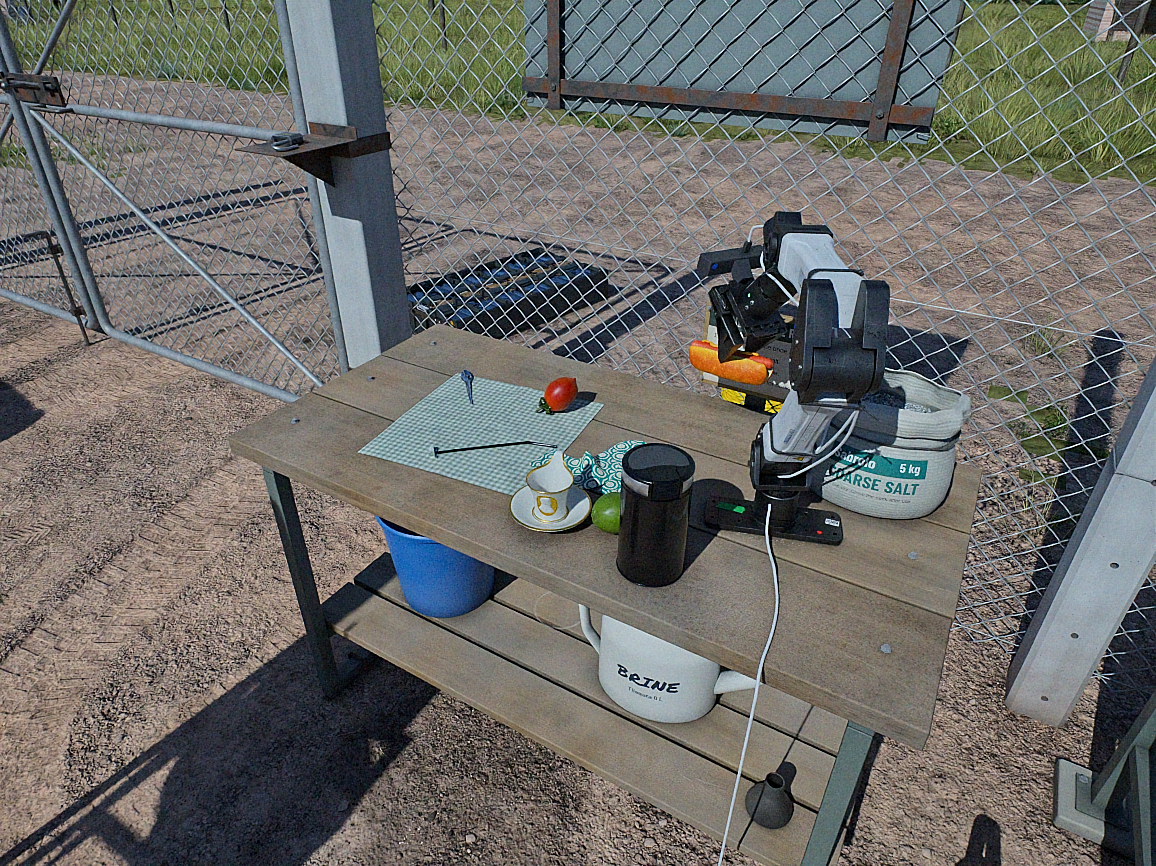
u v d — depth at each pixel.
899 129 1.363
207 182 5.900
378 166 1.979
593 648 1.513
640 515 0.932
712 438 1.315
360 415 1.379
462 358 1.588
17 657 1.756
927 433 1.025
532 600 1.630
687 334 3.388
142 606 1.903
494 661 1.483
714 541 1.074
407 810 1.440
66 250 3.022
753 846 1.166
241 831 1.401
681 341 3.322
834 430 1.098
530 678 1.447
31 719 1.608
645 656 1.282
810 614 0.950
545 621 1.585
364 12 1.800
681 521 0.944
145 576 1.999
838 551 1.056
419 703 1.654
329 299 2.278
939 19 1.255
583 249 4.448
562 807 1.447
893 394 1.153
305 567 1.465
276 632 1.831
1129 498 1.314
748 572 1.017
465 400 1.426
